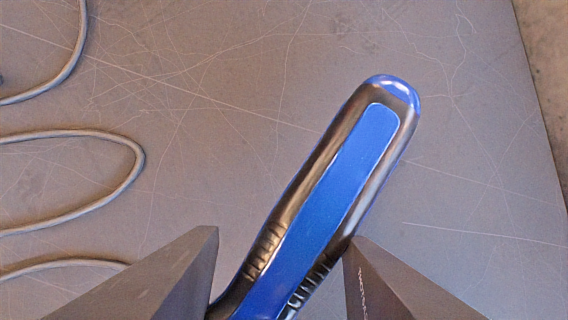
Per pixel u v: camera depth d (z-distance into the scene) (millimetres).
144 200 174
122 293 64
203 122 179
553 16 174
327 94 184
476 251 185
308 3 187
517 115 192
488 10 194
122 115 176
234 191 178
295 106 183
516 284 186
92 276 170
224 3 183
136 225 173
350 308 110
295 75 184
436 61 190
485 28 193
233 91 181
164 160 176
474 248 185
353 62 186
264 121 181
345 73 186
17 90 173
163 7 181
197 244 99
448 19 192
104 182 173
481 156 189
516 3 194
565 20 168
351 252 114
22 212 169
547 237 189
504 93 192
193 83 179
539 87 192
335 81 185
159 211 174
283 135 181
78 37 172
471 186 187
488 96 191
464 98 190
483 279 184
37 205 170
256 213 178
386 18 189
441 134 188
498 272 185
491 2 194
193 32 181
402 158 185
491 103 191
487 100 191
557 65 178
